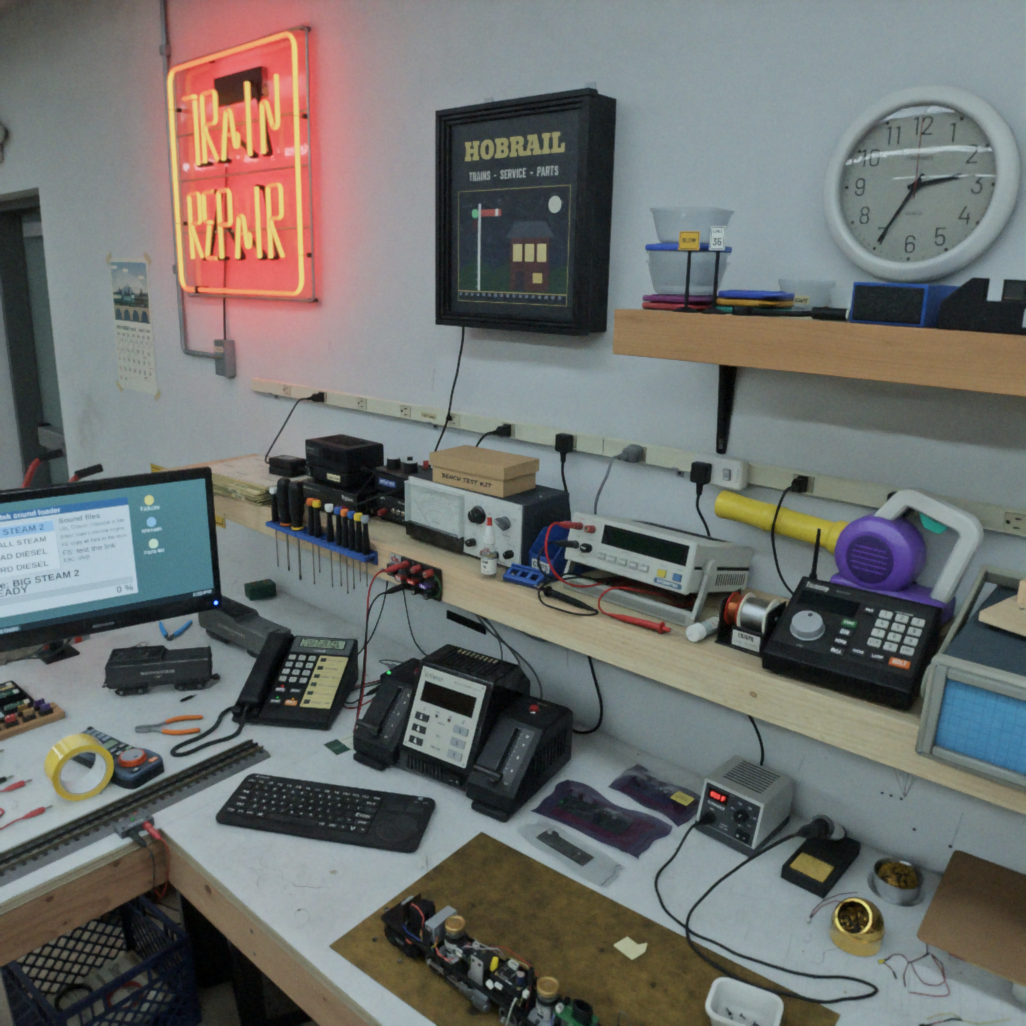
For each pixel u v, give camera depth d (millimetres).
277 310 2145
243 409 2342
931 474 1180
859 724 1005
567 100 1363
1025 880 1153
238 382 2333
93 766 1472
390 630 2089
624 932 1161
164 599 1802
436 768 1476
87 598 1707
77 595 1694
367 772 1535
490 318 1568
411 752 1508
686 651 1152
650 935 1156
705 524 1390
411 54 1675
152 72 2338
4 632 1628
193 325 2438
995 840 1212
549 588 1327
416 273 1786
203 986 2111
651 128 1362
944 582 1103
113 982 1795
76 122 2710
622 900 1227
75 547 1671
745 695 1103
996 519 1117
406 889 1237
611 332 1492
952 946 1036
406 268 1804
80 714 1699
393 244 1816
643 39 1338
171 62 2263
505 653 1832
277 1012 1972
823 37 1156
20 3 2849
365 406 1953
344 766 1552
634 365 1474
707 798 1372
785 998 1049
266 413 2269
